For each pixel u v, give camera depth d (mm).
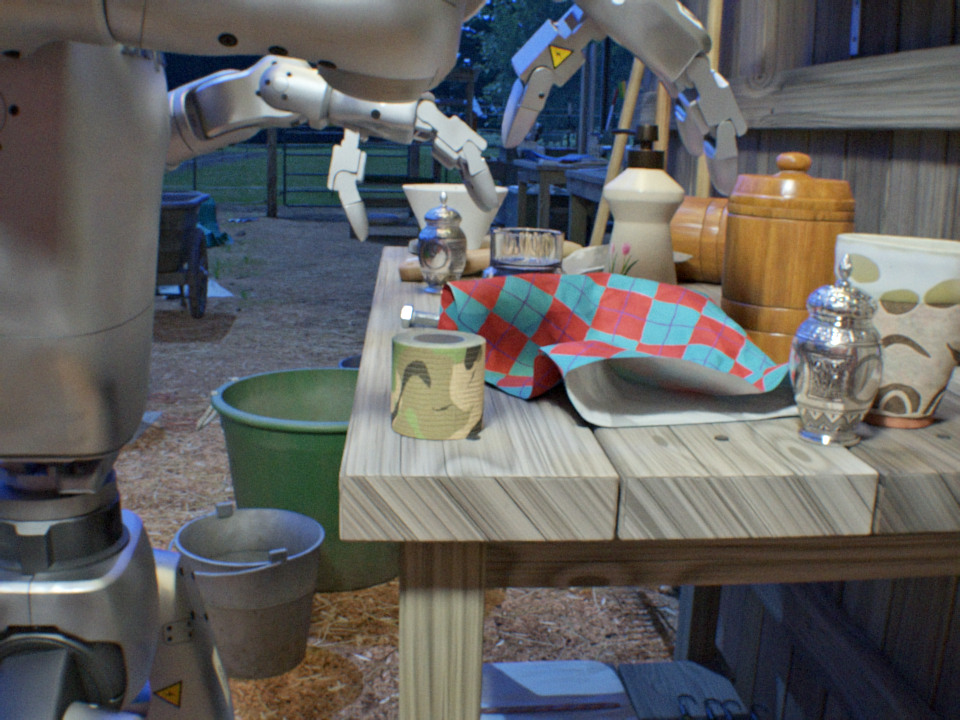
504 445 532
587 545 601
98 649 561
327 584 2258
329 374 2624
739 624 1787
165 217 5130
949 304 553
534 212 8554
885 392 580
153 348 4749
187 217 5304
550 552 600
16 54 411
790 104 1479
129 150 506
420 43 408
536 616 2193
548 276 722
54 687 520
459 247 1022
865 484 504
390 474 482
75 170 475
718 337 701
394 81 425
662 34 559
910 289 554
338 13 391
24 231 473
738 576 614
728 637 1846
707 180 1704
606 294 738
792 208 729
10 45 404
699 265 1153
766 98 1581
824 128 1364
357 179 829
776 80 1536
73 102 465
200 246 5622
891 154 1244
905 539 619
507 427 566
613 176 2375
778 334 750
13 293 480
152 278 591
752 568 614
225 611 1825
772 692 1608
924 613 1131
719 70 1949
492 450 523
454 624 527
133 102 504
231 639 1845
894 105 1147
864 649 1238
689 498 497
